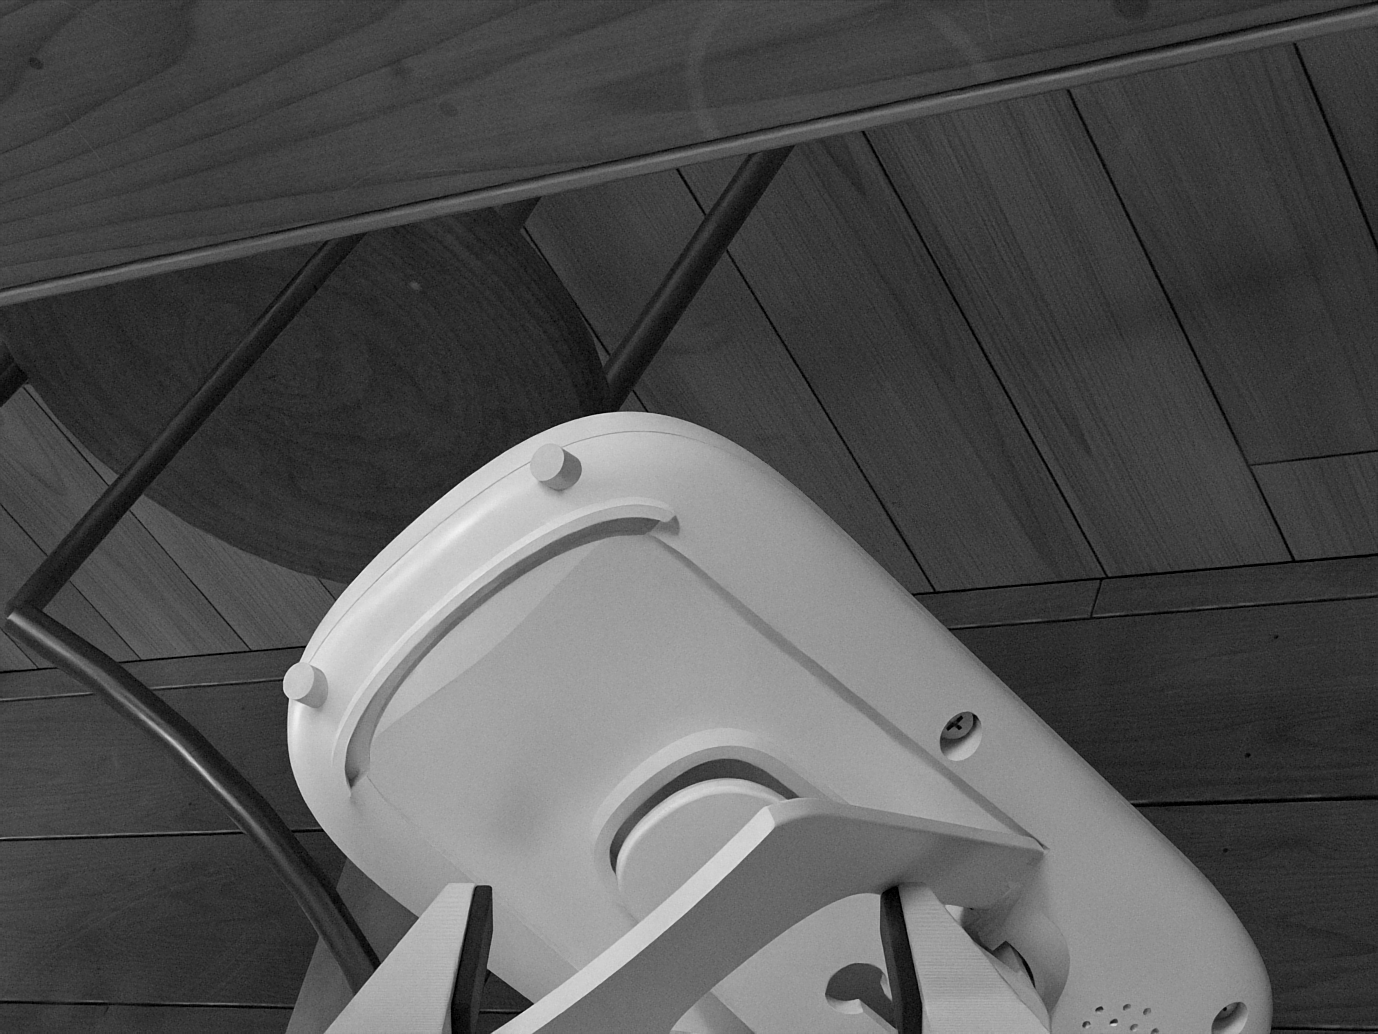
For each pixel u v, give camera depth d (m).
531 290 1.150
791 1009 0.312
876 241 2.110
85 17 0.667
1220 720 2.143
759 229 2.144
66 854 2.813
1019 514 2.310
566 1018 0.263
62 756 2.959
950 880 0.303
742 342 2.258
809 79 0.602
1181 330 2.073
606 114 0.632
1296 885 1.985
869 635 0.303
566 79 0.628
